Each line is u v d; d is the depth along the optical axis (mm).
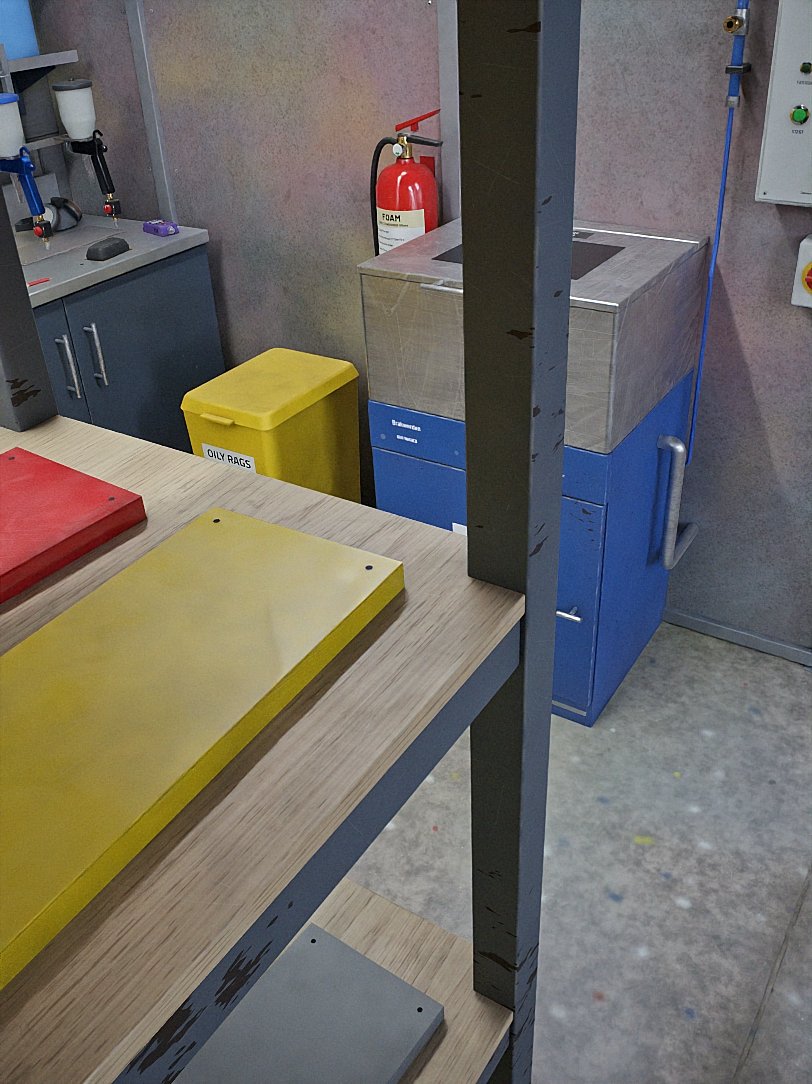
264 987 661
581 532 1920
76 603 443
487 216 373
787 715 2203
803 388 2035
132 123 2723
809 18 1598
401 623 444
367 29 2183
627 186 2033
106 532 515
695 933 1735
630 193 2037
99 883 322
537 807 563
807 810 1963
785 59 1650
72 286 2344
